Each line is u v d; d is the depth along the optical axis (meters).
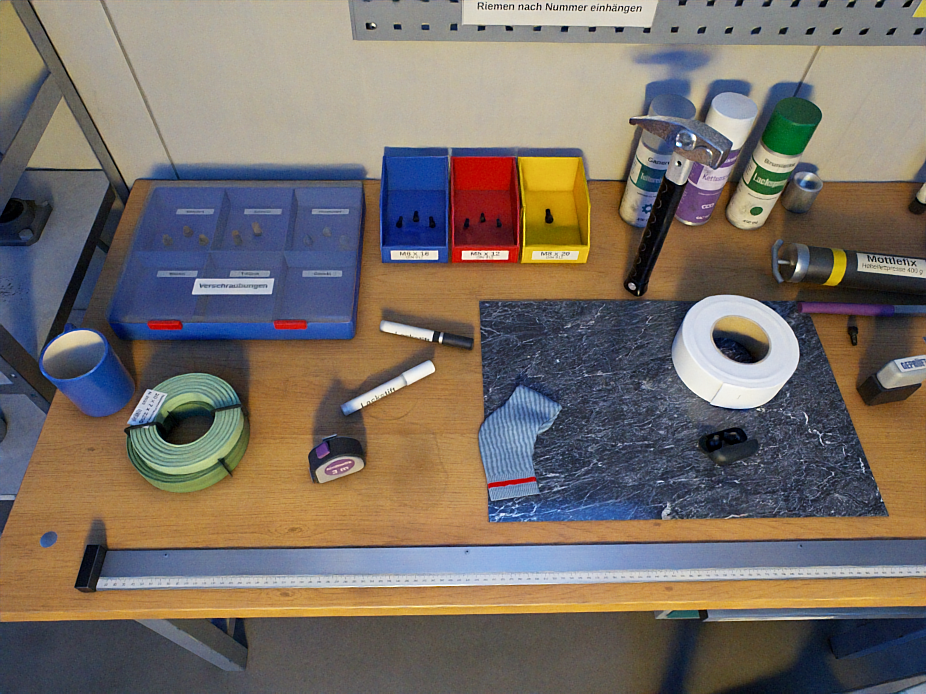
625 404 0.890
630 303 0.987
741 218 1.070
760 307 0.921
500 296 0.992
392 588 0.751
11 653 1.483
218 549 0.771
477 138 1.070
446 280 1.007
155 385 0.892
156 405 0.818
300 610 0.741
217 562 0.760
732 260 1.044
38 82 0.970
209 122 1.034
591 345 0.943
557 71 0.973
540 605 0.746
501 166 1.071
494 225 1.066
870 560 0.778
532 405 0.872
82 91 0.984
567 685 1.472
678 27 0.902
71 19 0.894
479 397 0.894
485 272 1.018
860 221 1.100
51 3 0.876
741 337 0.938
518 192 1.012
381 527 0.790
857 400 0.905
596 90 1.001
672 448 0.855
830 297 1.007
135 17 0.893
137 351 0.922
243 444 0.830
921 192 1.085
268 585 0.746
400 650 1.505
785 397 0.902
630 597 0.751
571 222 1.074
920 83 1.002
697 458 0.847
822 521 0.807
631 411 0.884
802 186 1.113
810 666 1.506
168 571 0.752
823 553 0.782
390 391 0.884
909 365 0.842
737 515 0.806
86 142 1.060
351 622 1.537
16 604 0.732
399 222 1.051
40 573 0.751
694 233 1.076
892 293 1.014
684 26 0.899
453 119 1.039
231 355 0.922
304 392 0.892
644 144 0.967
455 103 1.015
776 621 1.559
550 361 0.926
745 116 0.921
